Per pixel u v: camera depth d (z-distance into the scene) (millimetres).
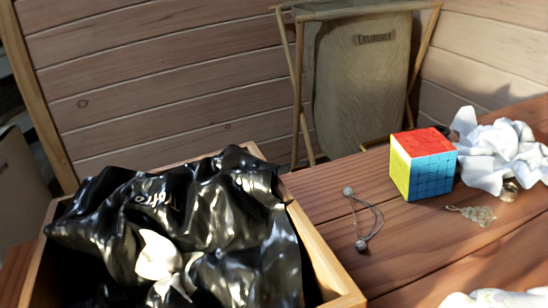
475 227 343
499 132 427
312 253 230
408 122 1145
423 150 380
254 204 275
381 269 319
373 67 923
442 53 971
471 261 305
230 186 275
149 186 291
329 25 852
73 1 962
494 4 727
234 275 228
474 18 806
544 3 593
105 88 1112
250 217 261
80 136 1151
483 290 201
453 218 361
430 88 1075
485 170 409
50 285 241
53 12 955
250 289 218
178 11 1080
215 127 1294
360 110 986
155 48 1109
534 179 368
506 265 290
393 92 985
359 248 338
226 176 276
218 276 230
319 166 496
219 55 1185
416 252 330
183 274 259
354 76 928
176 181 295
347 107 976
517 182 392
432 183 389
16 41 937
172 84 1179
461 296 199
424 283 295
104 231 254
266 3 1153
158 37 1100
